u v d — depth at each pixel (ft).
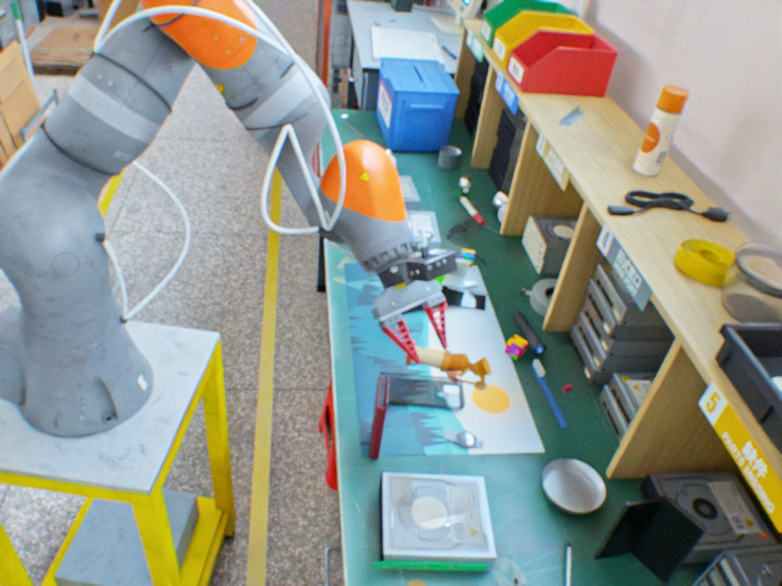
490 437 3.842
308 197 3.492
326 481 6.539
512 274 5.220
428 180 6.340
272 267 9.301
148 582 4.713
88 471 3.484
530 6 6.443
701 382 3.226
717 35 4.389
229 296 8.689
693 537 2.961
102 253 3.175
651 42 5.224
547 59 5.187
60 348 3.365
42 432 3.648
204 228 9.903
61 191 3.039
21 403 3.742
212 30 2.778
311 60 16.454
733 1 4.221
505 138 6.090
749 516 3.424
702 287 3.329
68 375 3.485
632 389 3.911
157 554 3.867
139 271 8.897
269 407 7.235
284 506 6.272
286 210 10.575
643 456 3.590
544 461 3.747
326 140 6.799
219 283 8.884
